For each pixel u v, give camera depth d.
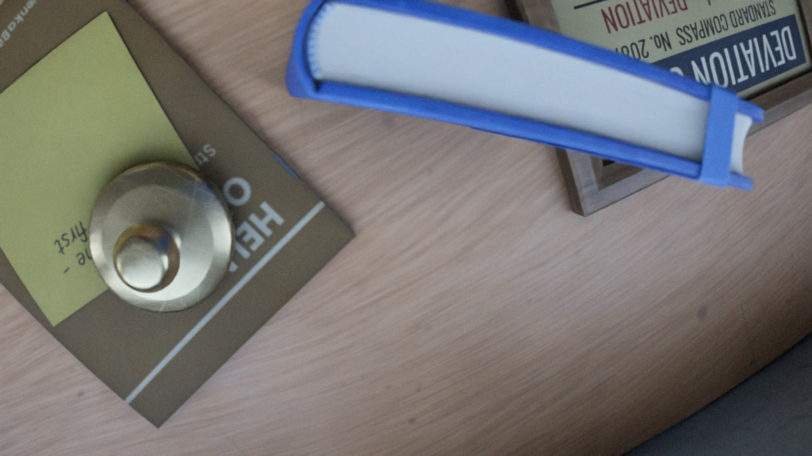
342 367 0.241
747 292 0.279
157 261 0.170
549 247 0.247
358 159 0.224
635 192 0.237
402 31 0.081
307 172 0.221
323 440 0.248
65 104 0.192
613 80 0.088
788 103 0.245
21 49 0.184
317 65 0.079
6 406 0.217
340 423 0.247
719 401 0.295
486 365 0.254
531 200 0.241
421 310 0.242
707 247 0.266
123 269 0.169
